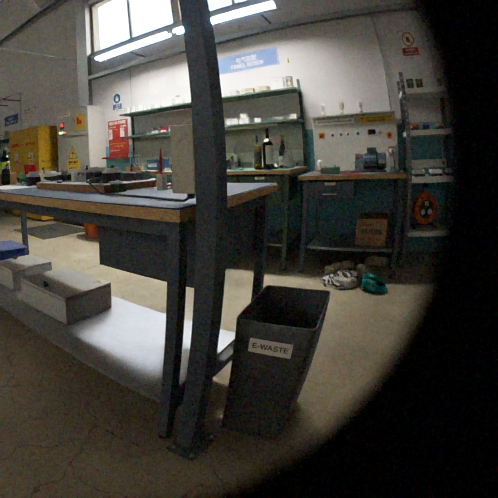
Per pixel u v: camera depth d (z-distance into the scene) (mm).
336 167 2077
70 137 5222
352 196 1863
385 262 1756
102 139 5013
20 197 1345
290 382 654
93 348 1217
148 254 1079
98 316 1536
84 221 1102
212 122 731
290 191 2498
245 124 3040
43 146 5650
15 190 1574
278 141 2983
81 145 4981
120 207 907
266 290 1002
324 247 2134
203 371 730
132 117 4531
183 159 798
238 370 788
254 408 726
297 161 2826
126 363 1085
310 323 862
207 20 751
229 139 3435
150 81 4343
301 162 2792
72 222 5265
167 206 807
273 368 703
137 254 1117
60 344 1257
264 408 700
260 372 732
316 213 2620
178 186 812
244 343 783
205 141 748
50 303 1526
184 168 797
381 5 1880
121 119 4759
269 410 685
